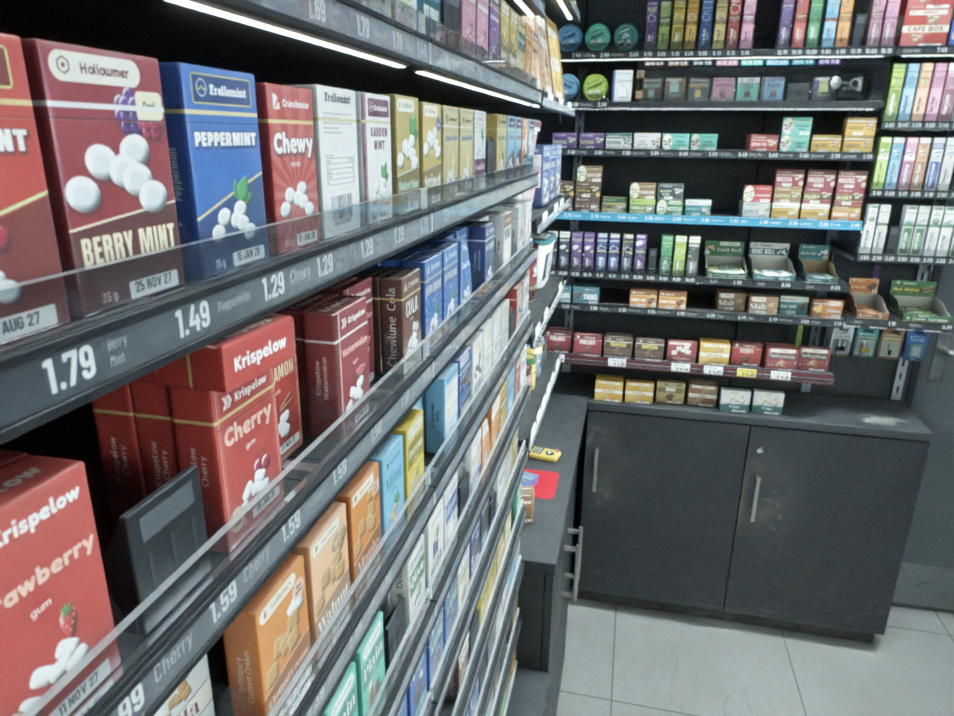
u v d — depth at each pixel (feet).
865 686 7.375
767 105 6.359
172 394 1.014
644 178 7.725
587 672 7.527
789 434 7.244
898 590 8.570
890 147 6.290
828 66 6.711
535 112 5.622
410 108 1.761
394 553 1.843
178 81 0.882
